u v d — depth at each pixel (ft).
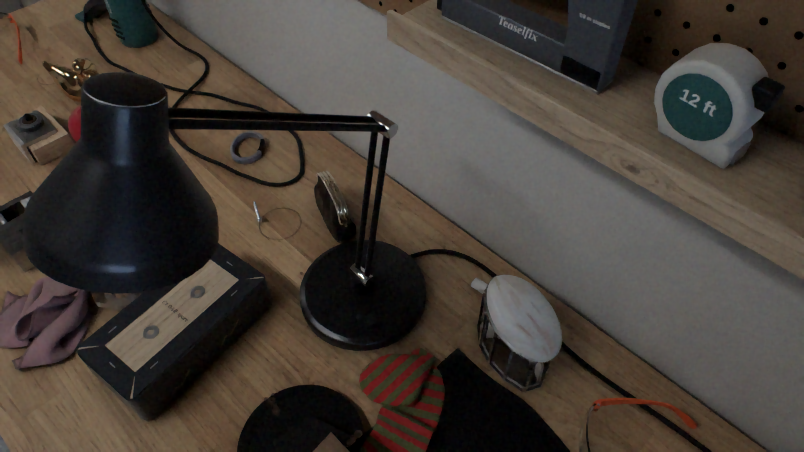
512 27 1.703
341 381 2.420
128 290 1.362
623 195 2.145
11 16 3.905
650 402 2.243
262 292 2.511
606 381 2.412
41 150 3.149
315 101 3.416
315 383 2.413
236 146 3.310
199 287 2.455
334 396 2.336
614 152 1.495
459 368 2.456
